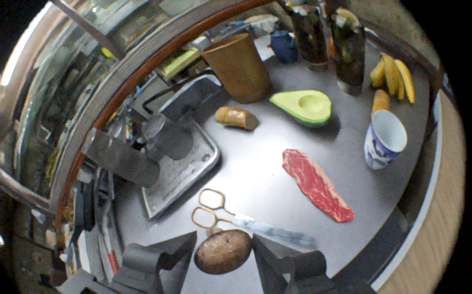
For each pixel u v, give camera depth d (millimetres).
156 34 212
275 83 308
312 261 62
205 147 313
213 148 289
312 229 186
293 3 162
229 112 282
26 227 990
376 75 168
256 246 120
